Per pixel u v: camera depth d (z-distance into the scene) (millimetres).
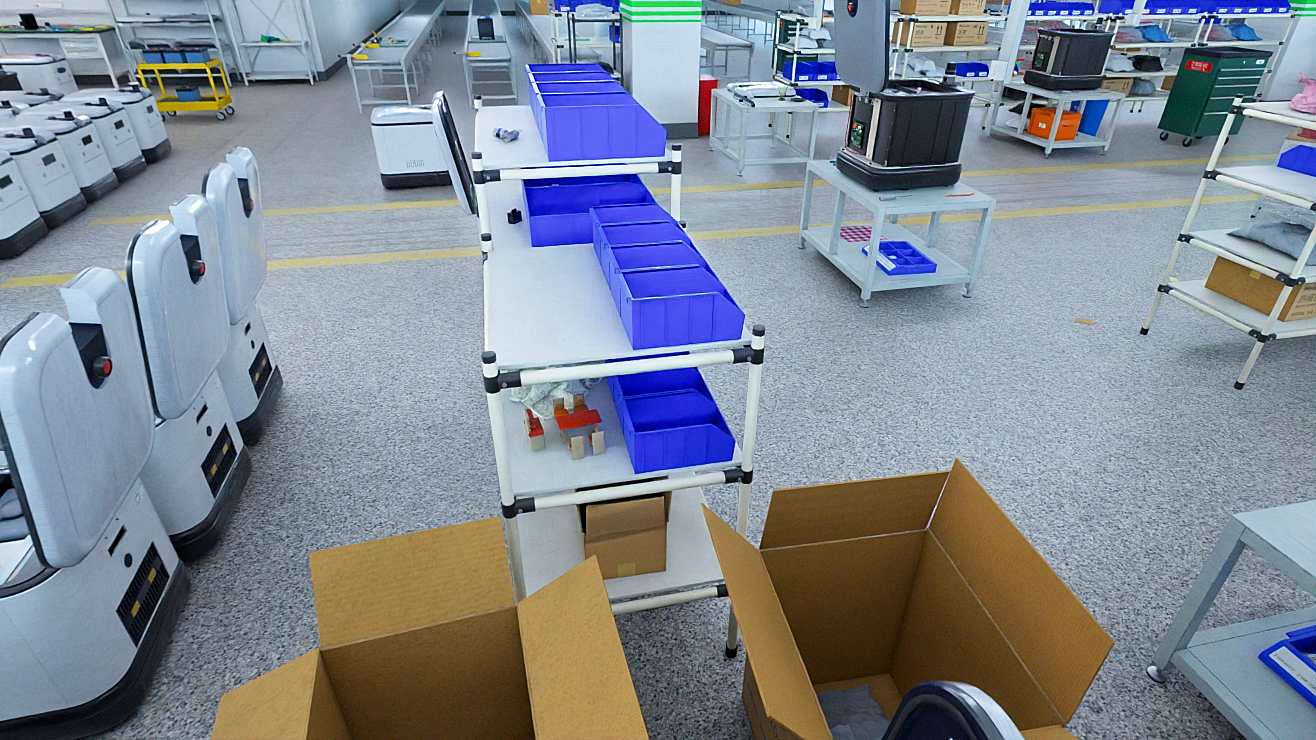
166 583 2077
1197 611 1862
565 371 1460
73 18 9650
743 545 1602
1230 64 7240
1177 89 7658
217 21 9876
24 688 1686
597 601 1489
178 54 7833
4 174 4535
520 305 1694
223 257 2480
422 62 11699
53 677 1692
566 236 2161
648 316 1479
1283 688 1846
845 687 1978
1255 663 1910
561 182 2678
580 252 1996
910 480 1598
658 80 7396
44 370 1422
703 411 1822
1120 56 8581
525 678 1726
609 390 2004
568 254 1982
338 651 1506
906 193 4038
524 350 1504
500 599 1592
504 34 11056
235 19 10113
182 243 2098
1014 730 716
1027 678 1395
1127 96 8690
